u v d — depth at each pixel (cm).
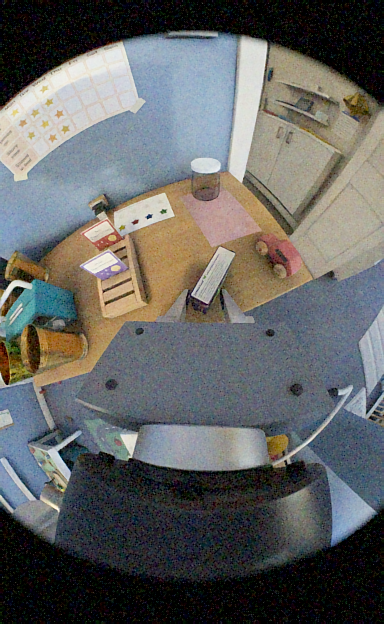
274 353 7.3
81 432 86.3
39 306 15.7
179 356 7.6
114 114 9.2
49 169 12.4
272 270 24.2
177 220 27.5
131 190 29.0
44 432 69.7
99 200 25.8
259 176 98.0
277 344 7.8
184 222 27.3
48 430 75.8
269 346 7.8
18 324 14.7
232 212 27.1
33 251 26.7
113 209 30.0
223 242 25.8
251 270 24.5
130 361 7.3
